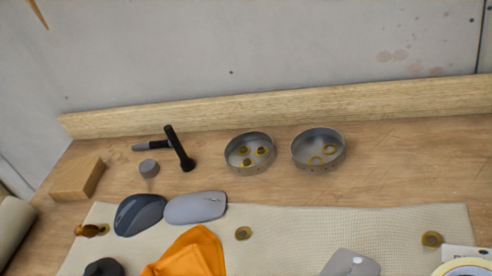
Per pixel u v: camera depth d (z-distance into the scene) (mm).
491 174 492
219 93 700
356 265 436
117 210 613
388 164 559
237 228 551
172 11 595
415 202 497
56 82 773
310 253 487
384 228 482
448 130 573
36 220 694
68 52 705
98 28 650
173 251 531
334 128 651
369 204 518
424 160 544
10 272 610
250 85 670
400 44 550
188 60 660
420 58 558
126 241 591
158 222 602
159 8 596
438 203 484
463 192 486
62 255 607
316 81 633
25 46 717
